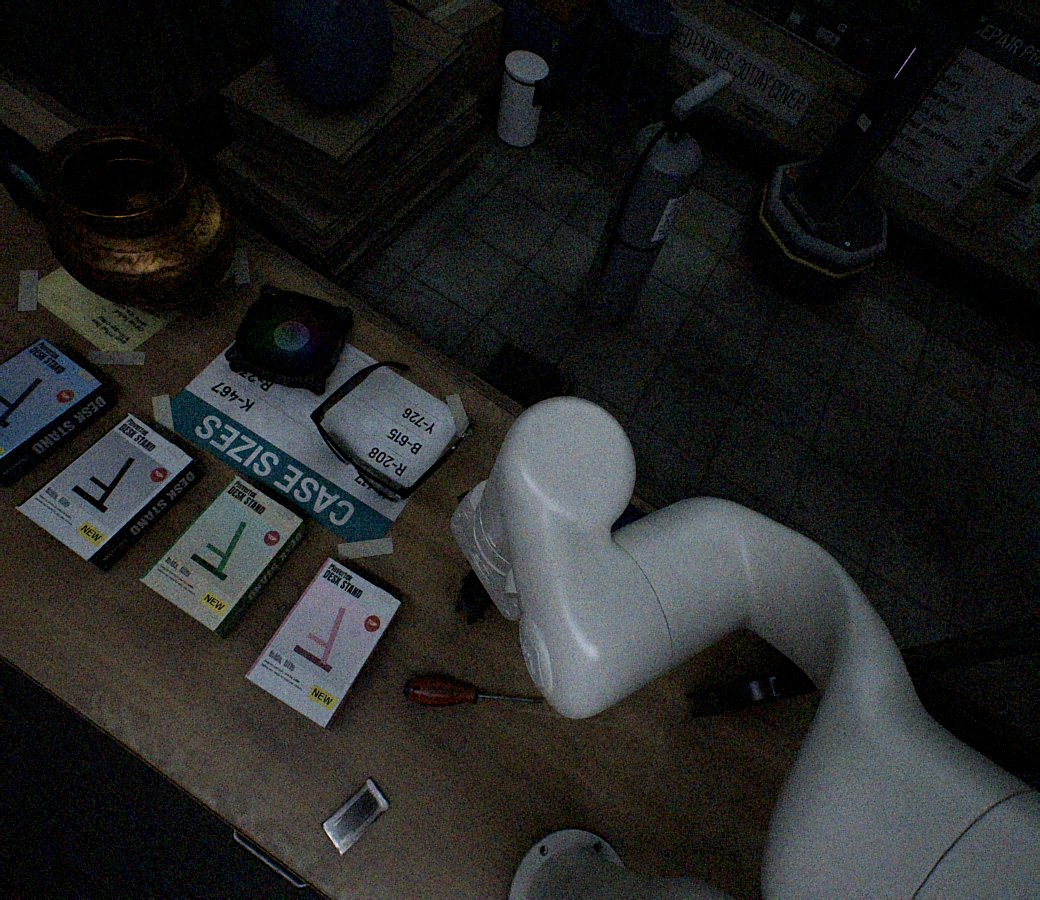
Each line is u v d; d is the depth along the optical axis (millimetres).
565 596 274
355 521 670
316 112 1628
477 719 607
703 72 2533
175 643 581
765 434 2027
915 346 2379
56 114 835
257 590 602
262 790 544
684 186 1637
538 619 282
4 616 563
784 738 662
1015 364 2454
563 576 277
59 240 627
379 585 645
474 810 571
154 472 609
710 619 290
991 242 2434
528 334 2006
